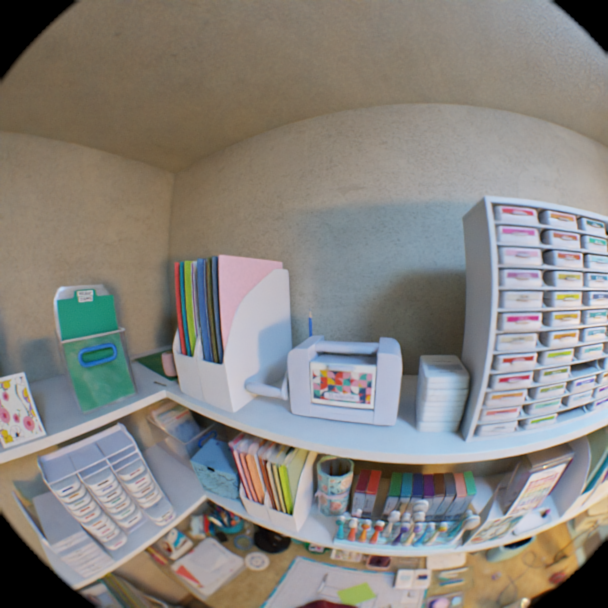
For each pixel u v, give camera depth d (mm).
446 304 449
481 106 338
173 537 419
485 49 145
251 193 604
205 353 372
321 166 524
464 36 137
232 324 367
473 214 247
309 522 374
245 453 370
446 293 447
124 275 585
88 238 439
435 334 462
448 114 384
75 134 258
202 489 451
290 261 575
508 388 200
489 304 216
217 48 218
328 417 332
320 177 528
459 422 252
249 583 314
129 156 507
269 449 389
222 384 352
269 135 570
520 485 251
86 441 254
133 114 324
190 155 632
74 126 228
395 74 316
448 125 391
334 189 518
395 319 493
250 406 379
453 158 404
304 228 554
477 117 353
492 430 206
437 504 305
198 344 376
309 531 342
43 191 244
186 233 717
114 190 499
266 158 579
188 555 379
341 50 260
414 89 356
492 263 205
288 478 338
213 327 361
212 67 270
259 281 450
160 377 465
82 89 136
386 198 476
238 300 388
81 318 272
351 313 529
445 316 451
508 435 196
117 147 429
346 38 224
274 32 203
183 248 727
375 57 271
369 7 133
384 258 492
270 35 210
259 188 593
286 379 363
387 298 497
